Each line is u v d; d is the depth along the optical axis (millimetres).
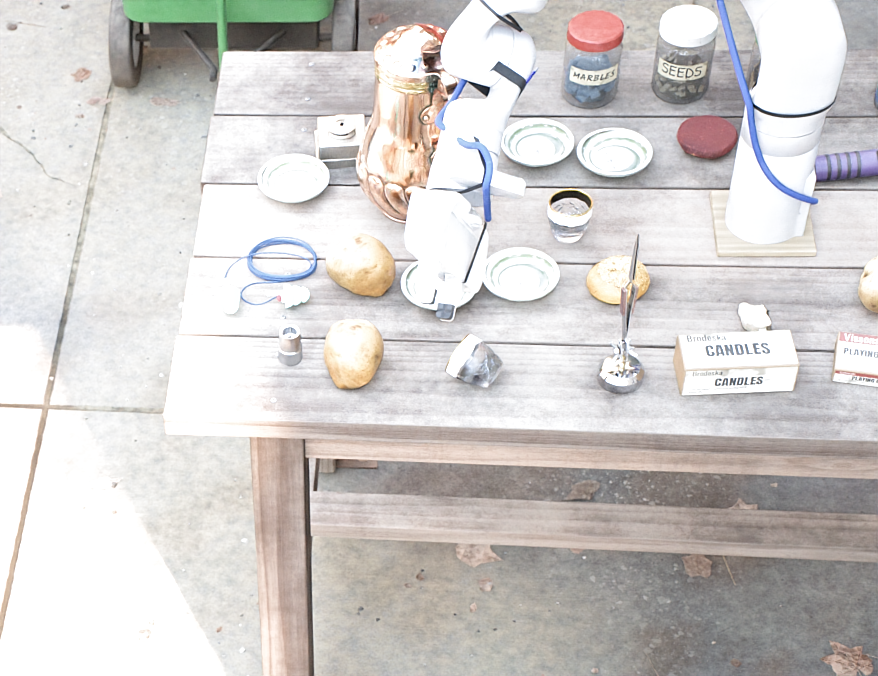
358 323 2530
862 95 2797
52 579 3442
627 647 3217
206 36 4168
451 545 3391
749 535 3076
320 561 3400
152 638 3337
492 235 2704
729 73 2860
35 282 3927
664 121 2811
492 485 3464
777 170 2530
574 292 2618
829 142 2744
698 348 2468
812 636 3192
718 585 3275
